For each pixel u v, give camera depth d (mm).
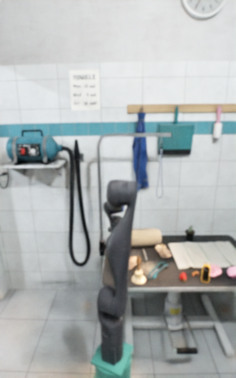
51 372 1391
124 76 1575
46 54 1553
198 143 1696
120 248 786
